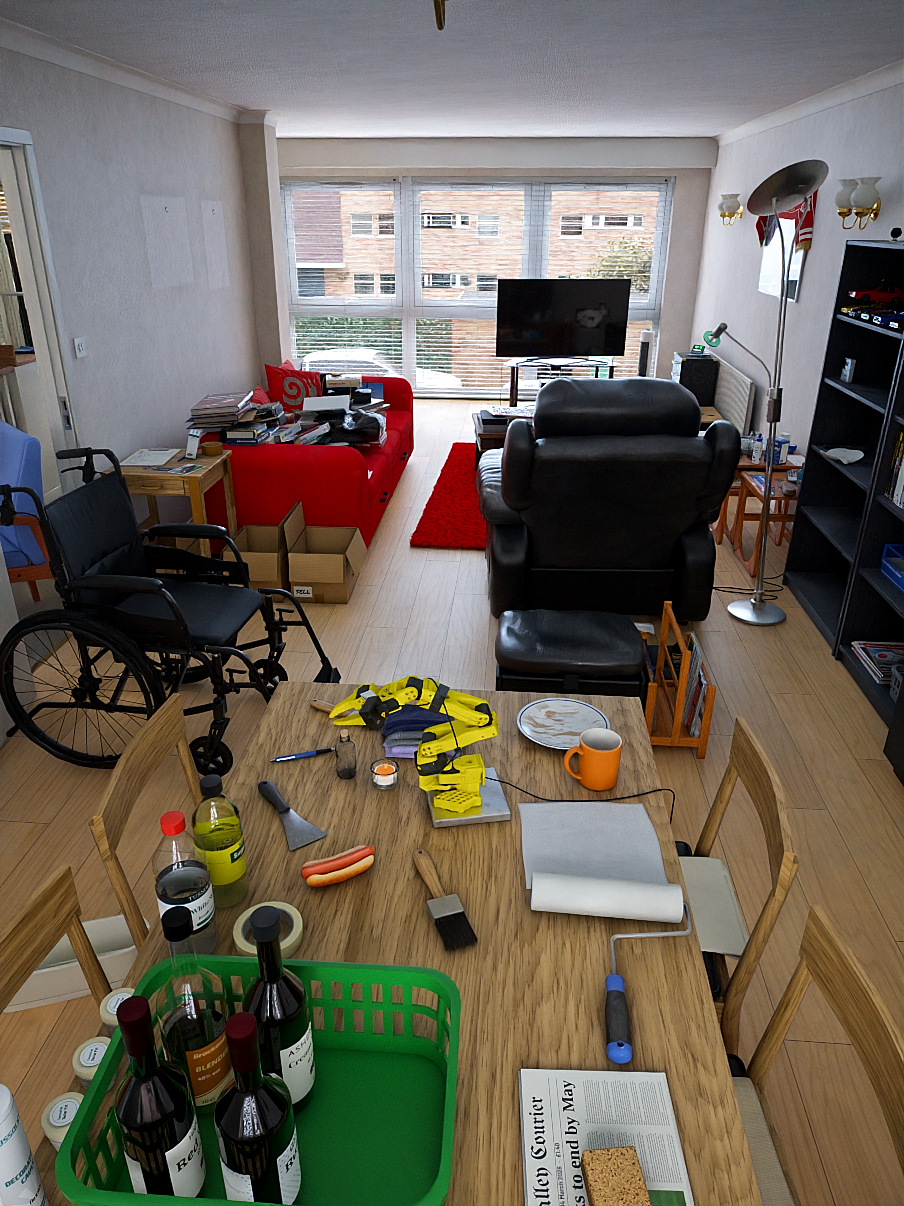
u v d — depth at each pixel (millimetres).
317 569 4044
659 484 3418
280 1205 795
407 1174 959
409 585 4359
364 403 5754
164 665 2722
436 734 1537
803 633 3875
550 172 7783
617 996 1154
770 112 5578
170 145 4594
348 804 1573
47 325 3512
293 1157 890
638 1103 1034
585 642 2951
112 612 2682
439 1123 1014
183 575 3174
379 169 7891
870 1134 1757
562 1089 1051
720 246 7188
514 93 4781
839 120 4562
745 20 2965
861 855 2528
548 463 3344
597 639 2990
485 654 3678
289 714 1855
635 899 1290
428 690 1455
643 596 3841
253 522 4494
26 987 1989
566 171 7769
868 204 3902
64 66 3496
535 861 1434
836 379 3873
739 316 6488
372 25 3076
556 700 1877
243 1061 819
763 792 1612
